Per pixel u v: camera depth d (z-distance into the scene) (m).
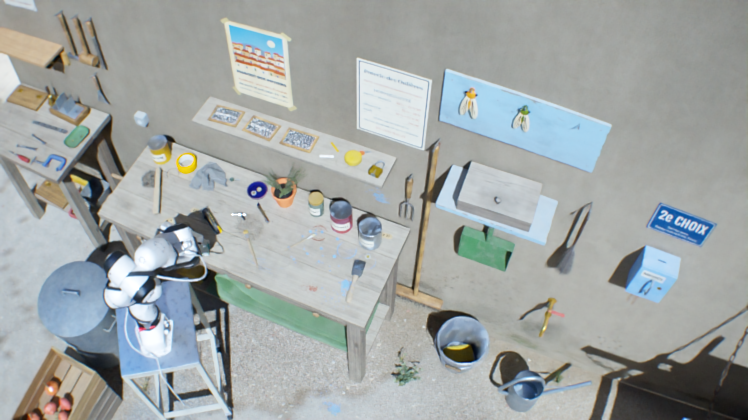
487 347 3.436
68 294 3.150
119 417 3.376
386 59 2.381
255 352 3.653
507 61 2.158
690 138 2.056
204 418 3.409
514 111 2.300
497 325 3.611
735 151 2.002
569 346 3.481
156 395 3.470
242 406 3.464
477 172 2.565
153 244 2.305
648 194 2.352
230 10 2.488
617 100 2.080
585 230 2.672
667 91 1.956
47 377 3.161
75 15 2.876
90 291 3.174
